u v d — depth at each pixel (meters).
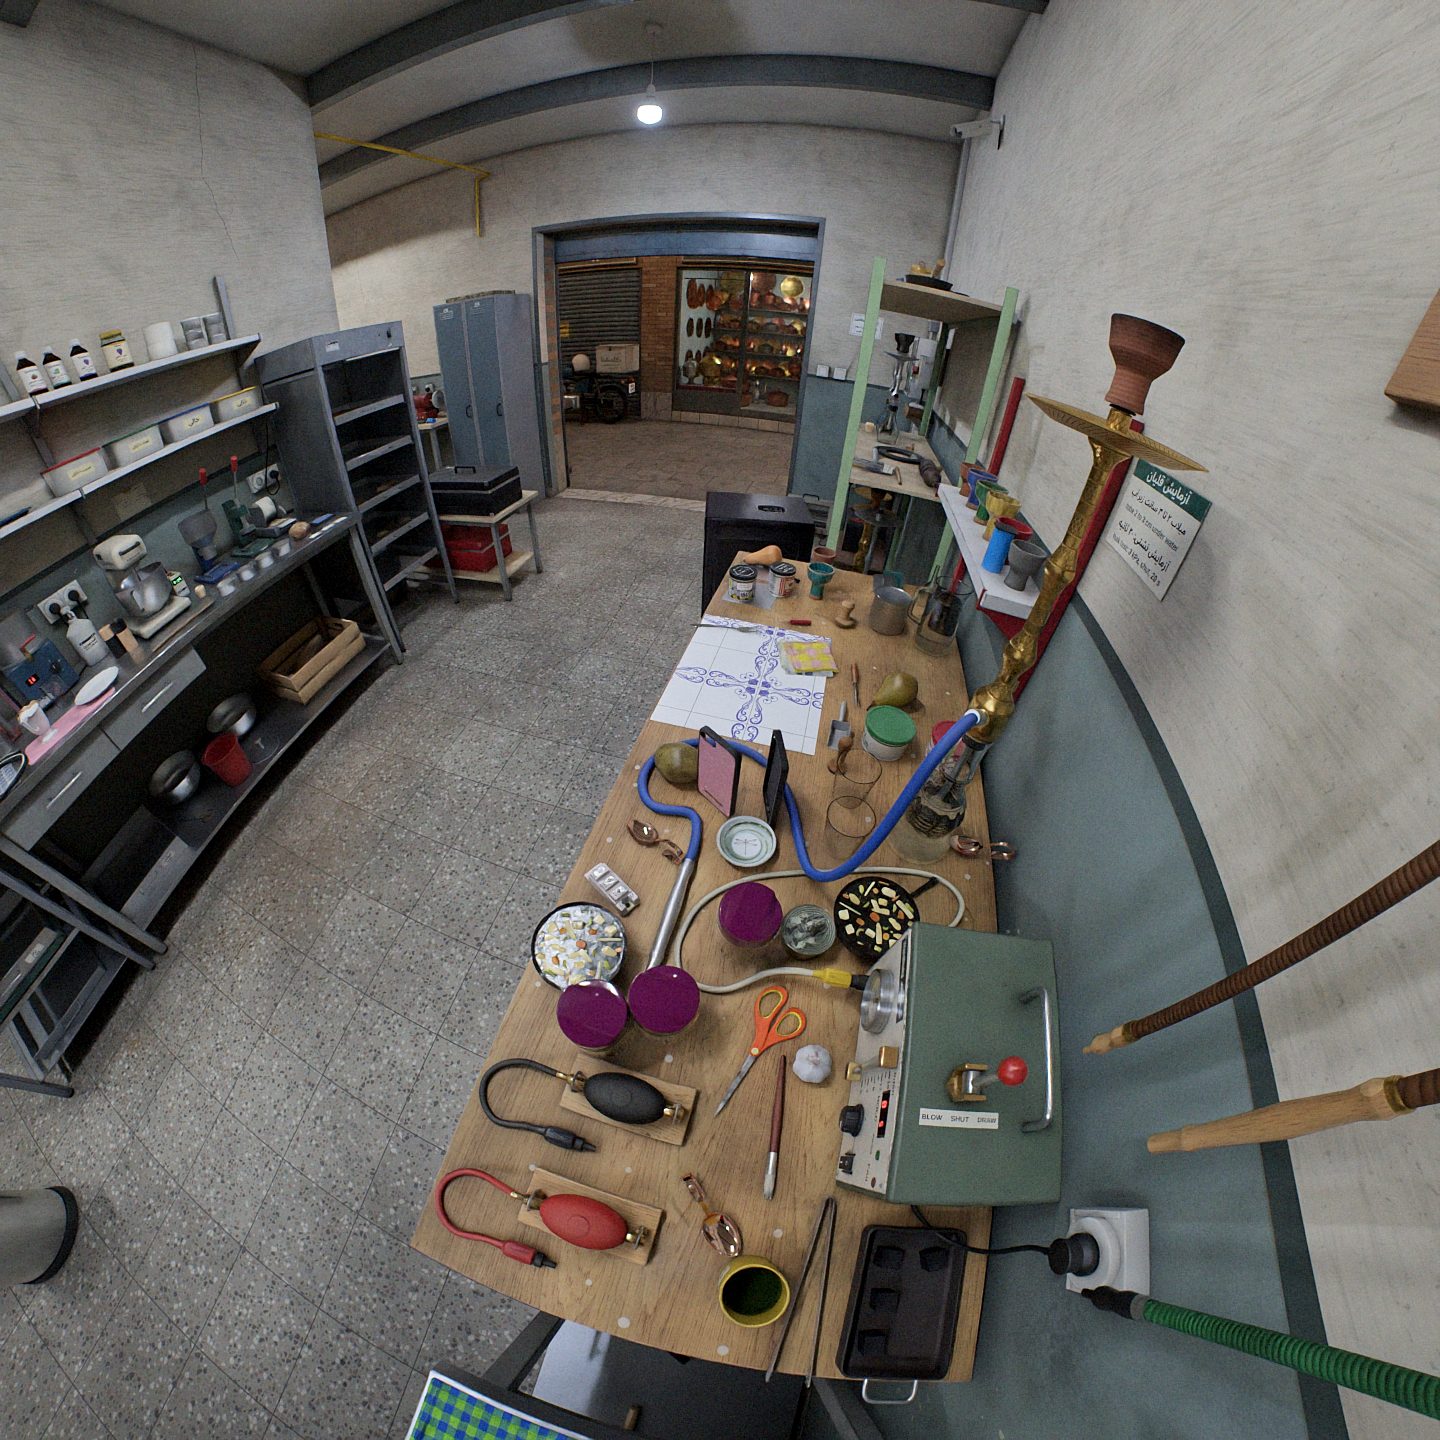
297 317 1.377
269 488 1.641
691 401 6.478
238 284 1.031
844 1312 0.325
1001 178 1.029
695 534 3.543
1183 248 0.332
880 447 1.787
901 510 2.530
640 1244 0.355
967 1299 0.321
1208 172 0.247
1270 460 0.278
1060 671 0.725
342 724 1.956
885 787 0.910
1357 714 0.196
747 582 1.303
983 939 0.492
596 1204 0.380
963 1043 0.409
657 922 0.696
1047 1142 0.326
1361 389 0.164
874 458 1.605
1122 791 0.504
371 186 1.964
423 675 2.237
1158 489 0.472
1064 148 0.574
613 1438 0.209
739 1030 0.590
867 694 1.101
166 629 1.078
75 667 0.906
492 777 1.833
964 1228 0.390
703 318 6.627
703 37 0.956
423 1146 0.901
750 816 0.818
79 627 0.842
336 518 1.686
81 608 0.907
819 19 0.805
